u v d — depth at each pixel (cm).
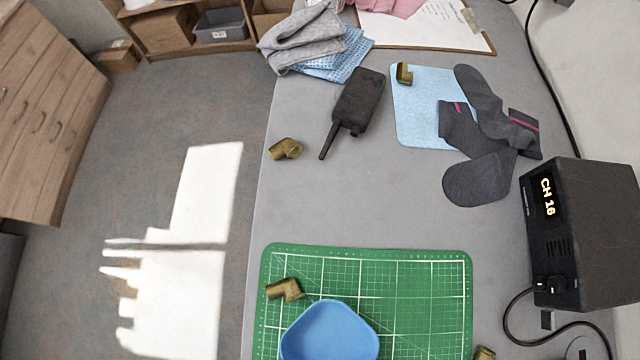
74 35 146.1
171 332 93.0
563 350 25.1
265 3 128.2
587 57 33.7
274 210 34.5
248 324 29.2
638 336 22.2
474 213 33.3
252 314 29.7
